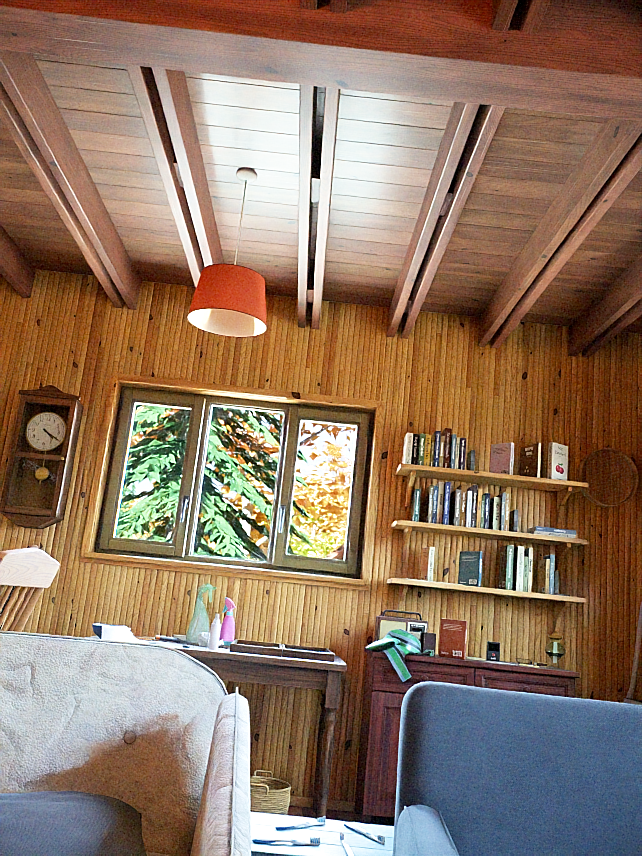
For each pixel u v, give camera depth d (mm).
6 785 1589
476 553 4129
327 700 3496
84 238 3727
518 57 2134
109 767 1631
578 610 4260
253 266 4232
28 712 1650
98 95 2907
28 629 4135
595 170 2795
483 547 4316
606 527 4366
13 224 4032
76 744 1639
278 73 2256
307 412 4489
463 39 2140
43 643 1717
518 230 3569
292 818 2351
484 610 4241
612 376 4562
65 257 4370
